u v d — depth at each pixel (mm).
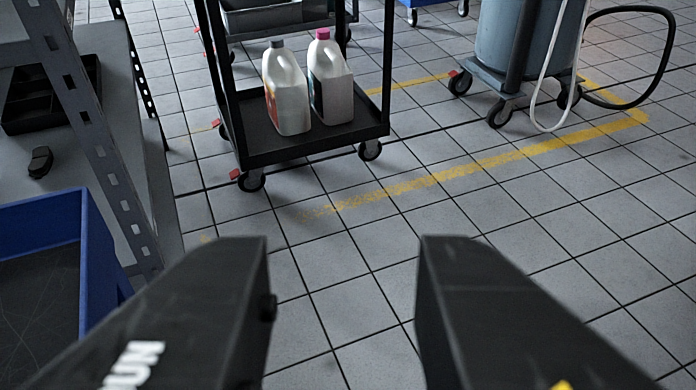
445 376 79
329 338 1256
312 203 1655
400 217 1598
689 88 2238
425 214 1608
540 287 88
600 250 1480
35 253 346
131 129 1075
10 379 273
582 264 1438
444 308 82
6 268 336
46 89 1209
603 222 1574
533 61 1819
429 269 93
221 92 1848
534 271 1420
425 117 2066
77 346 73
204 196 1687
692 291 1360
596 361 72
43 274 331
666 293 1355
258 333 94
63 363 70
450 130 1989
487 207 1632
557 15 1703
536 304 84
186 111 2120
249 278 89
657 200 1651
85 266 279
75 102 583
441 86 2272
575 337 76
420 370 1186
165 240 1335
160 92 2251
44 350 287
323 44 1679
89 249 294
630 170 1778
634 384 68
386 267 1438
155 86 2295
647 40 2645
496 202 1651
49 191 915
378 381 1165
